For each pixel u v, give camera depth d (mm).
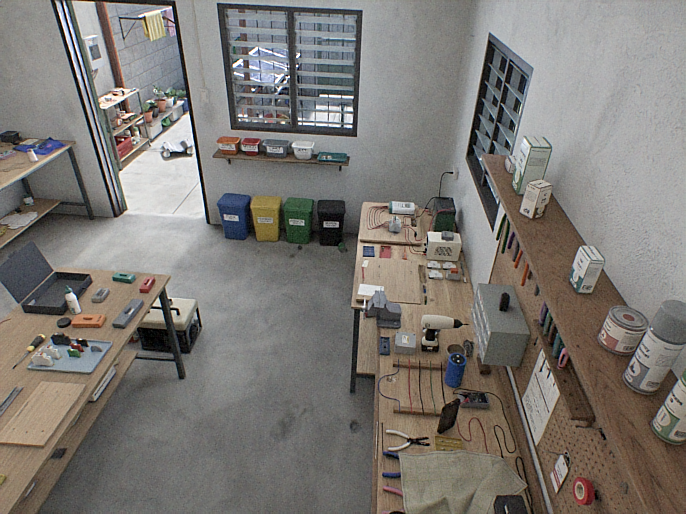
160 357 3107
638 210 1168
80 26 5568
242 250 4557
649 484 784
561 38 1751
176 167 6170
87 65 4313
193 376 3216
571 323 1118
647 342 902
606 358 1024
